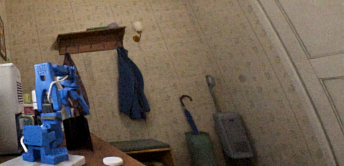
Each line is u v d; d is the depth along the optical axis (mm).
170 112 2076
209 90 2030
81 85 2226
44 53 2491
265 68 1600
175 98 2116
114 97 2207
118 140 2057
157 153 1906
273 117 1563
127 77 2101
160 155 1858
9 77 618
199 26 2259
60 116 506
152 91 2173
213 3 2036
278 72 1500
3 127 571
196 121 2011
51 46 2510
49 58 2460
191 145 1826
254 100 1718
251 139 1769
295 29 1359
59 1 2713
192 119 1962
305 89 1320
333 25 1131
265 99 1620
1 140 560
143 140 1947
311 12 1247
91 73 2331
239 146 1713
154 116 2086
